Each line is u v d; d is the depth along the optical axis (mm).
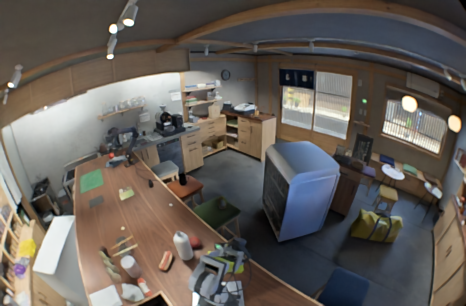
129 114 2877
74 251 1118
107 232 991
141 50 2225
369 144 2773
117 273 708
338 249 1702
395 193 1800
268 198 2279
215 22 1355
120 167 1854
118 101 2654
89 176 1672
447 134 1397
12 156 1220
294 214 1754
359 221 1724
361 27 934
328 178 1613
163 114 2986
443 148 1545
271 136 3787
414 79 1673
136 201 1318
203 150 3999
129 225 1076
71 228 1208
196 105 3811
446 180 1439
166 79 3144
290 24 1375
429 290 536
